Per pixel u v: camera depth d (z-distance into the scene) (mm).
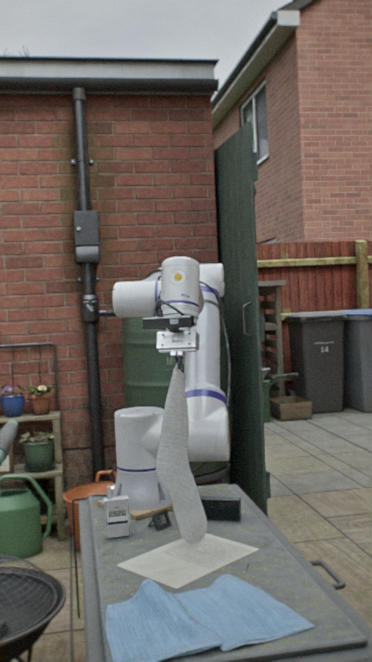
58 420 3551
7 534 3150
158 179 3800
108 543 1763
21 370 3709
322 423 6191
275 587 1449
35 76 3643
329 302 7486
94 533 1845
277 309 6803
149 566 1593
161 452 1643
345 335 6900
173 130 3805
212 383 2103
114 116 3745
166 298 1671
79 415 3774
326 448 5170
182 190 3827
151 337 3255
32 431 3735
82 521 2002
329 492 4021
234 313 3728
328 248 7461
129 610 1362
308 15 8603
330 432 5791
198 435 1977
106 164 3748
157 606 1316
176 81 3668
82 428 3780
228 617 1291
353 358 6757
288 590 1431
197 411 2015
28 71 3636
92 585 1541
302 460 4828
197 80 3687
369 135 8806
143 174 3788
